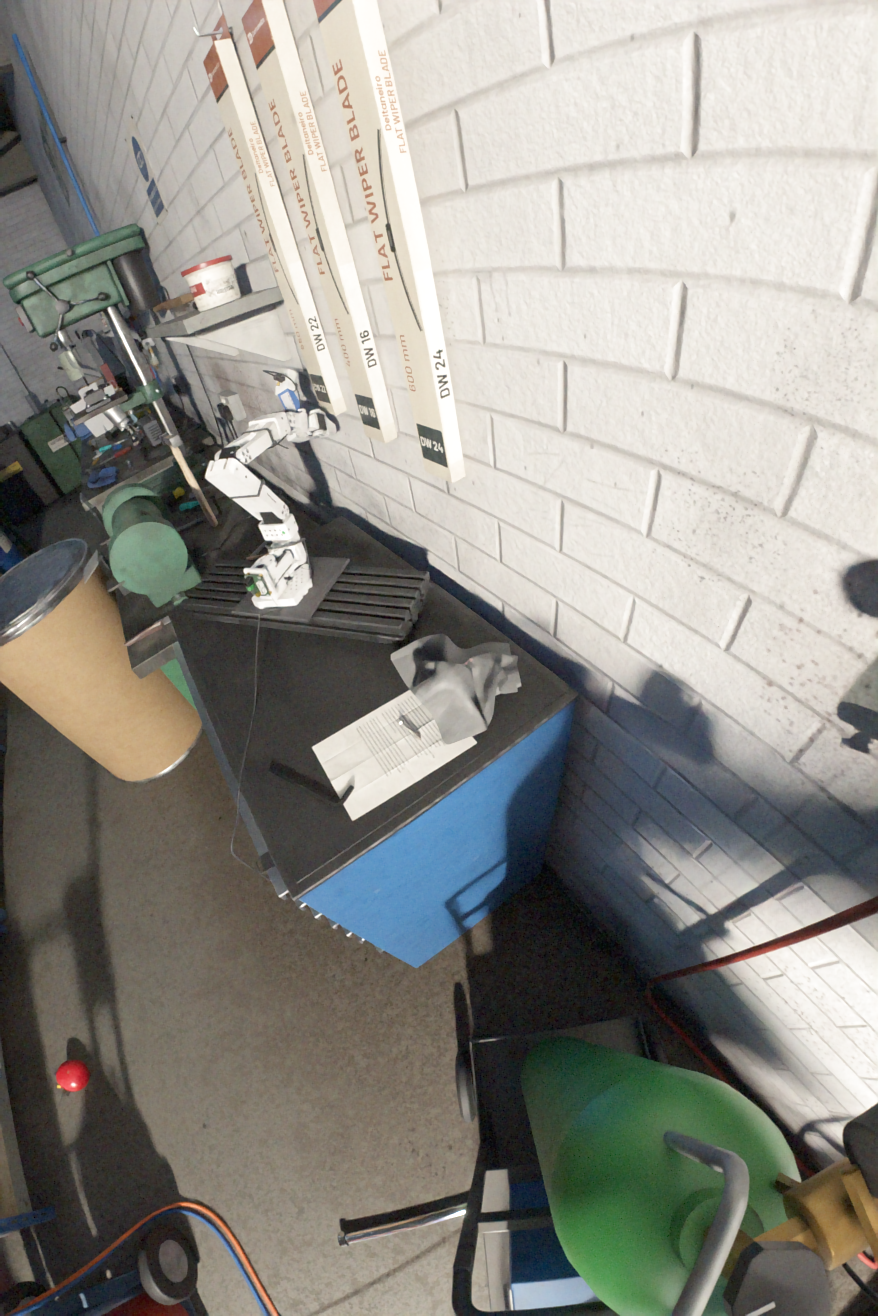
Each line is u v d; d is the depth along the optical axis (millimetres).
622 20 143
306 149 376
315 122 359
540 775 687
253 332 767
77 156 1312
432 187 339
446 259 391
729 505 316
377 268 479
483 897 991
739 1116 238
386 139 299
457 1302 289
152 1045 1181
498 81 223
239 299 652
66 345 1247
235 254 753
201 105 496
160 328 812
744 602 351
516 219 303
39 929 1487
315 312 642
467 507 649
